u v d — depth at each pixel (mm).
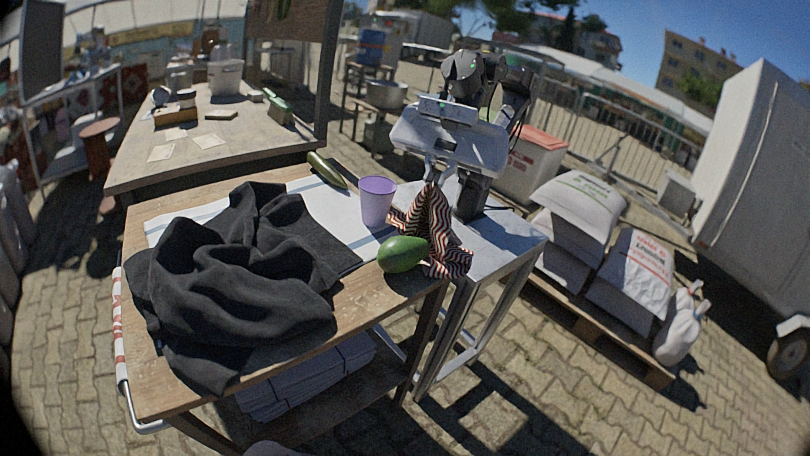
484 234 701
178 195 469
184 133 639
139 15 3707
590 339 1214
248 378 239
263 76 5873
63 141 1632
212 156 560
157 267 240
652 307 1007
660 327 1178
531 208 1770
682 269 2020
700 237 1475
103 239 988
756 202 1067
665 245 2376
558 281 1353
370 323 360
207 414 609
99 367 469
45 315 387
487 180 671
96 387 393
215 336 238
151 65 4593
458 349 1145
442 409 887
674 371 899
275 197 536
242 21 6516
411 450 726
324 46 628
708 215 1407
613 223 1184
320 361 554
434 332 1206
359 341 627
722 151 1507
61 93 755
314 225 493
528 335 1260
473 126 406
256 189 505
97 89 2401
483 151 441
